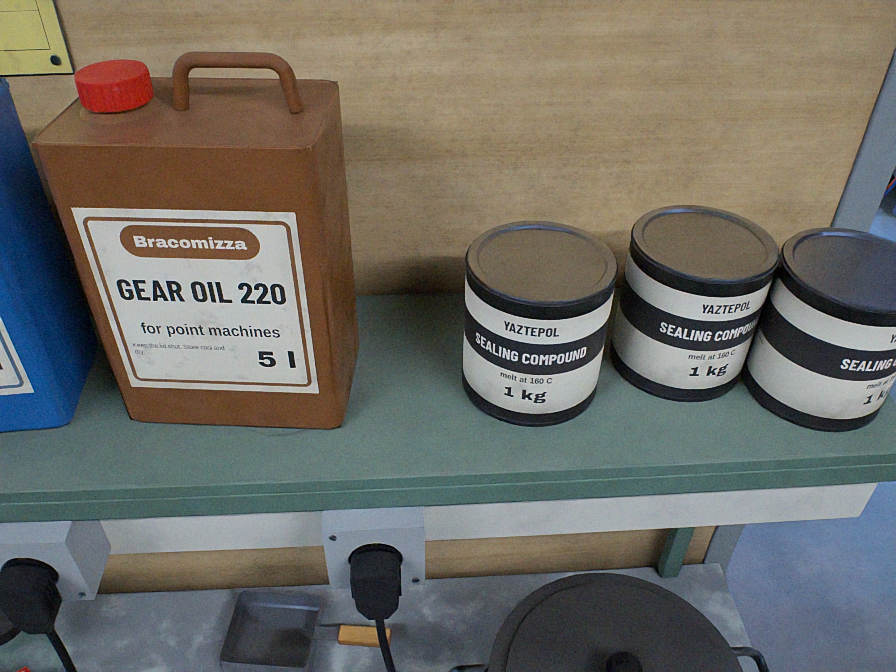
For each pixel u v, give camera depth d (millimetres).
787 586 2017
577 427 586
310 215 460
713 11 582
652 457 562
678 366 587
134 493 523
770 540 2134
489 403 588
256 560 991
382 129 626
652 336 584
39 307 534
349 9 564
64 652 600
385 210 675
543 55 596
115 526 606
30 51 563
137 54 574
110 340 528
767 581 2029
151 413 573
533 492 550
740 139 653
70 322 591
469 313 562
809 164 672
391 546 567
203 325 515
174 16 558
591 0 571
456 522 631
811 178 682
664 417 595
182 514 540
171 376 547
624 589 782
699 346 571
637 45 595
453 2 566
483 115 624
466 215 683
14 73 572
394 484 534
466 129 631
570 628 748
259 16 562
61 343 569
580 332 534
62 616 975
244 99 487
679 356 581
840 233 587
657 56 602
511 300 516
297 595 974
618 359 632
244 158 436
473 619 981
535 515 632
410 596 1006
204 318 512
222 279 490
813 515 660
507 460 559
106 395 608
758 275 539
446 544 996
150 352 533
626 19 582
